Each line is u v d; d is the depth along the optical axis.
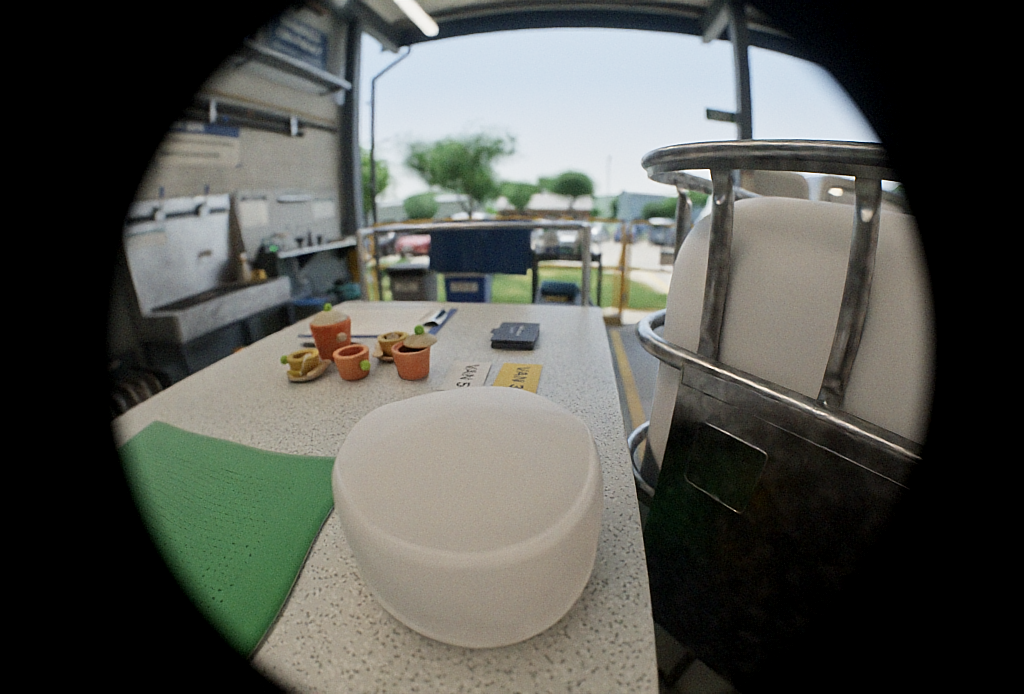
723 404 0.334
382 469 0.177
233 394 0.447
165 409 0.387
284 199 2.704
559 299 2.650
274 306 2.183
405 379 0.512
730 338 0.350
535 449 0.195
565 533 0.163
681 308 0.412
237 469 0.289
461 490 0.167
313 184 3.135
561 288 2.744
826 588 0.235
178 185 1.664
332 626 0.166
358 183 3.630
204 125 1.730
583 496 0.182
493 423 0.200
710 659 0.368
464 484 0.169
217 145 1.902
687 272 0.400
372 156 3.705
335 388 0.480
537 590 0.150
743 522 0.323
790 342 0.292
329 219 3.474
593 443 0.219
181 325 1.430
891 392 0.210
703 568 0.375
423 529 0.154
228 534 0.214
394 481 0.172
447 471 0.173
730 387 0.326
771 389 0.293
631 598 0.194
